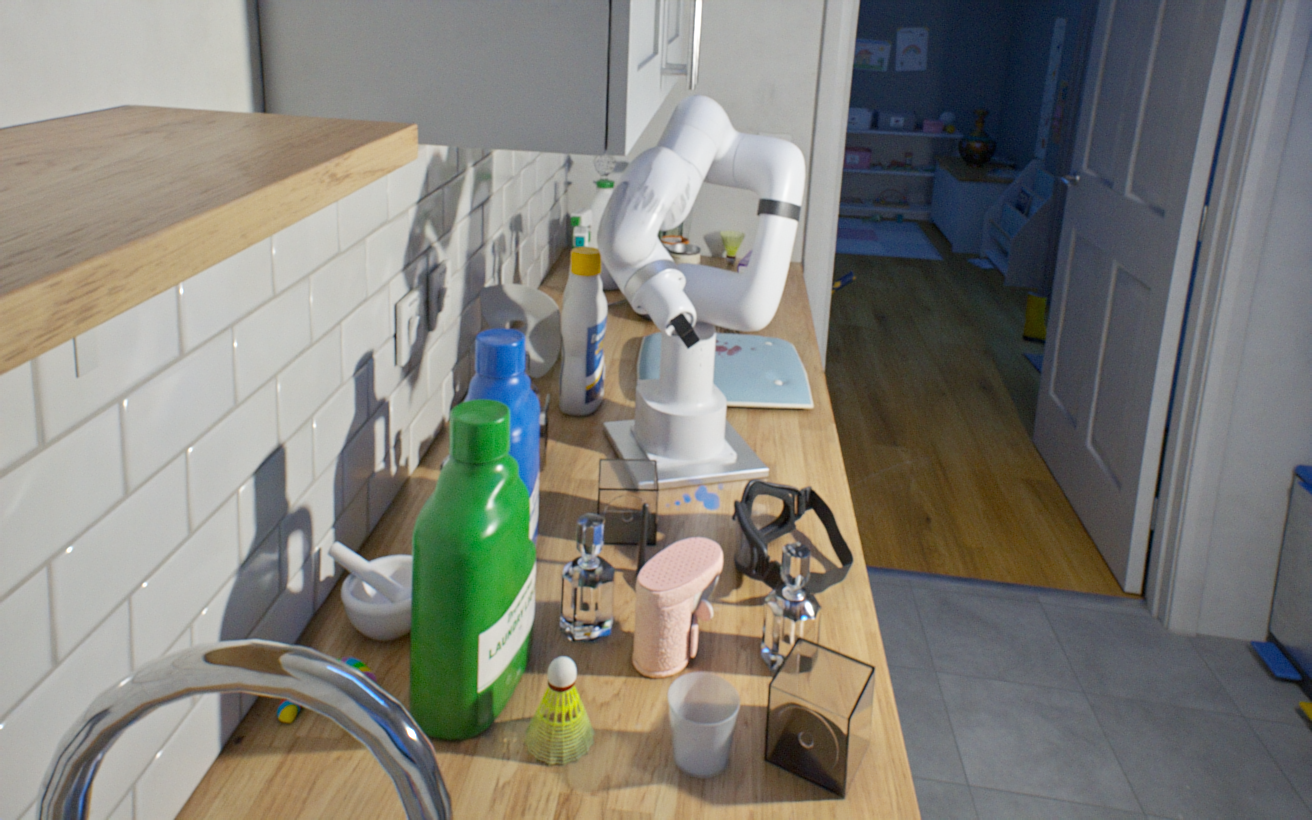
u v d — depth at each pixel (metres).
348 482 1.187
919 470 3.478
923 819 2.087
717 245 2.597
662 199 1.256
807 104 2.492
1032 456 3.640
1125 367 2.923
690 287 1.420
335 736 0.967
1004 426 3.868
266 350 0.952
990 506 3.276
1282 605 2.635
